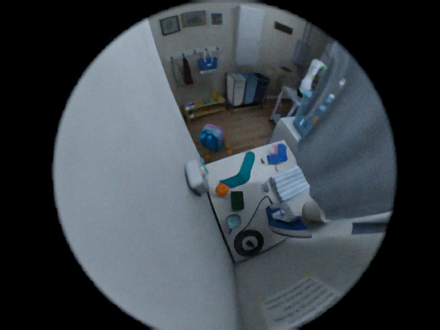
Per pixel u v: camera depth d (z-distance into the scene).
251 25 0.495
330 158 0.215
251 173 0.613
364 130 0.082
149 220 0.079
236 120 1.911
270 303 0.126
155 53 0.161
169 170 0.177
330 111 0.168
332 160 0.212
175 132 0.303
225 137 1.693
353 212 0.149
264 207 0.547
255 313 0.105
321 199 0.283
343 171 0.185
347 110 0.113
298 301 0.087
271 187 0.584
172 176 0.183
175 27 0.382
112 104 0.050
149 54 0.118
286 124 0.643
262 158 0.622
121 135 0.067
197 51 0.874
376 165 0.069
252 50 0.957
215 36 0.696
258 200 0.561
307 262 0.225
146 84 0.125
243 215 0.536
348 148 0.145
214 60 1.029
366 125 0.072
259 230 0.506
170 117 0.279
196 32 0.566
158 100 0.190
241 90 1.505
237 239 0.489
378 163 0.062
